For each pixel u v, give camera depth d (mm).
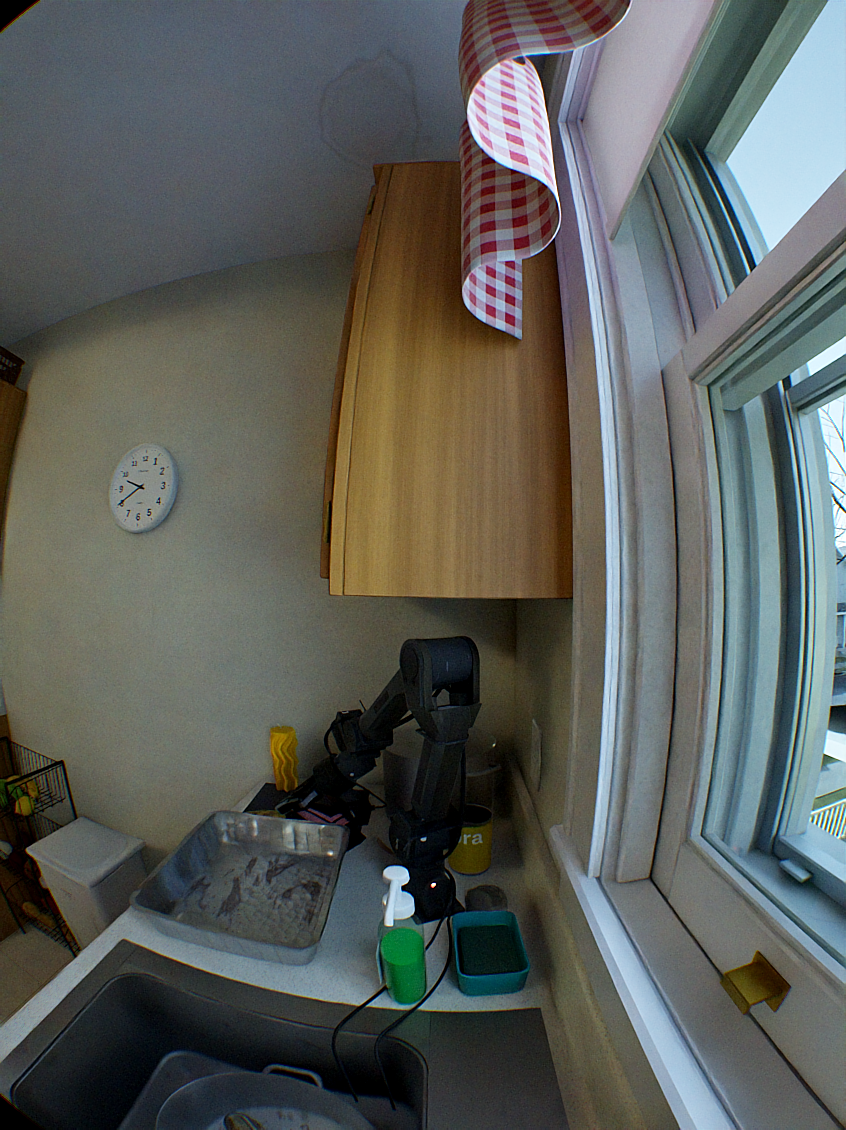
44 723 947
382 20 339
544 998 340
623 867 338
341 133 651
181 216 795
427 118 633
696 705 316
